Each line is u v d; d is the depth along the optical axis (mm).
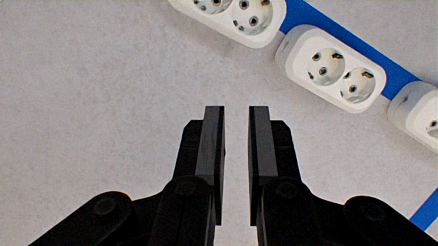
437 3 357
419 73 386
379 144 418
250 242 457
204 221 72
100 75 349
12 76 340
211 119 106
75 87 351
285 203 76
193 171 92
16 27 323
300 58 323
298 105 385
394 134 414
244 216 439
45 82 346
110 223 72
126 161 390
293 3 341
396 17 358
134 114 369
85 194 401
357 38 362
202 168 87
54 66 340
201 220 72
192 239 68
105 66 346
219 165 88
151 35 339
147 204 83
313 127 399
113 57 343
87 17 326
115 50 341
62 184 393
